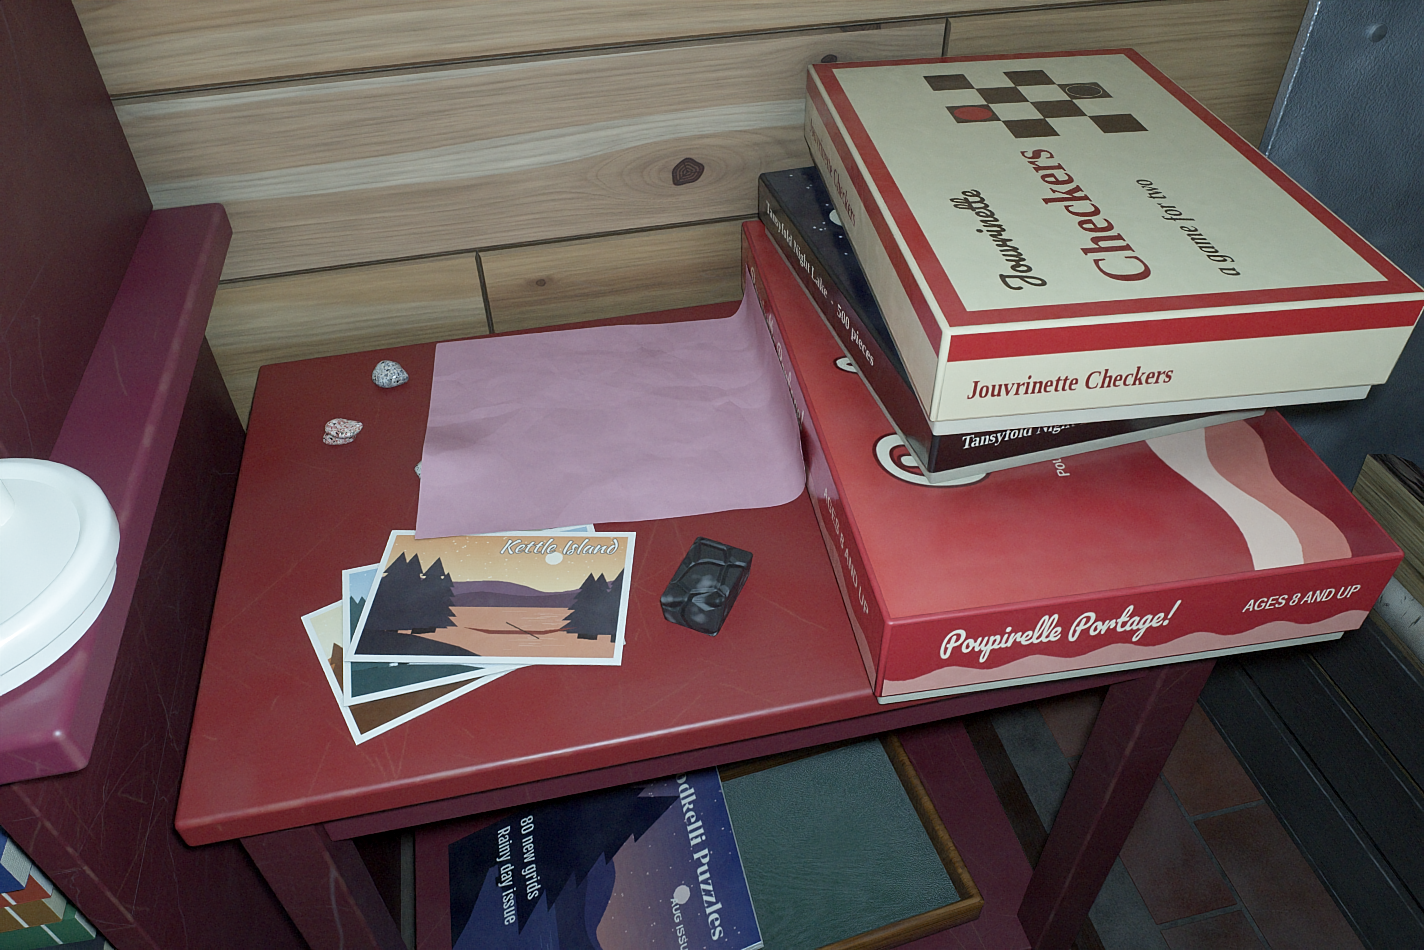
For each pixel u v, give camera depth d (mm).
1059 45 749
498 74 677
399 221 729
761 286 714
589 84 695
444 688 537
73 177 556
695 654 552
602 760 519
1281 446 565
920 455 540
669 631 564
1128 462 557
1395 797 956
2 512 409
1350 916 1040
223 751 511
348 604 580
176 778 568
